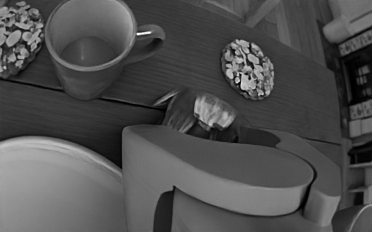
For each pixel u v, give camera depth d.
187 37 0.316
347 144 1.765
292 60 0.411
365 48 1.741
